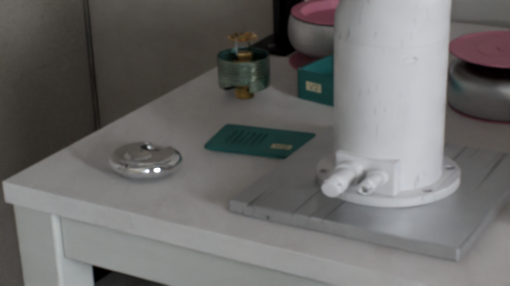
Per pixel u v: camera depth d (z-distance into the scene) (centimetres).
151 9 201.7
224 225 98.2
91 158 112.8
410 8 90.9
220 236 96.7
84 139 117.5
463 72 118.8
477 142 113.3
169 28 201.3
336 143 100.4
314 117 121.1
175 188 105.6
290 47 142.1
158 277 104.3
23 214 109.3
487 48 120.1
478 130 116.2
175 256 102.1
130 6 203.8
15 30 194.2
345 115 97.5
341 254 92.6
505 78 116.0
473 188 100.4
